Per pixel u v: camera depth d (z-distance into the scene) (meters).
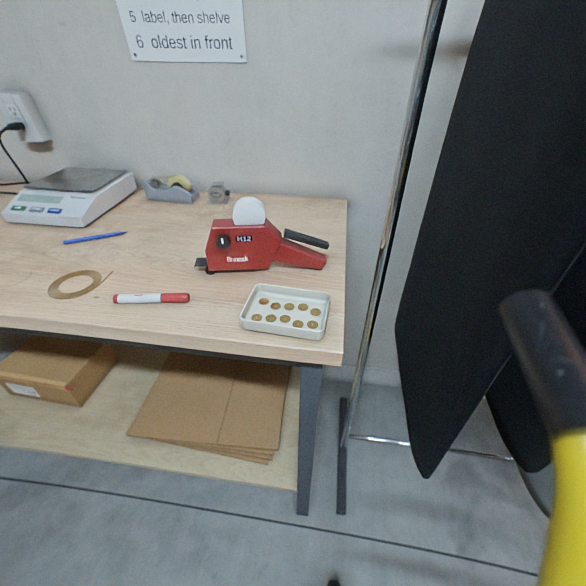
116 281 0.635
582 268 0.512
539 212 0.370
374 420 1.344
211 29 0.746
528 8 0.436
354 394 0.987
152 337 0.537
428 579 0.955
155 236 0.778
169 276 0.648
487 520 1.069
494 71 0.510
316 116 0.829
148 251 0.724
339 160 0.890
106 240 0.764
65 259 0.699
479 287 0.492
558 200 0.345
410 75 0.746
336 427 1.321
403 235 1.002
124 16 0.757
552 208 0.352
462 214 0.583
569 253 0.336
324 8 0.696
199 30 0.750
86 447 1.045
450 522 1.062
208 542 1.021
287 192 0.971
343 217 0.857
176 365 1.267
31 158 1.026
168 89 0.841
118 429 1.092
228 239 0.584
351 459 1.219
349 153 0.874
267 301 0.579
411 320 0.872
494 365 0.459
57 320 0.548
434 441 0.647
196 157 0.944
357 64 0.748
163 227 0.815
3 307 0.574
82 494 1.131
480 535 1.037
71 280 0.638
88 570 0.977
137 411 1.145
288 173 0.934
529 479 0.786
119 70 0.831
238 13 0.721
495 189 0.471
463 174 0.594
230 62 0.783
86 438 1.068
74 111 0.914
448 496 1.121
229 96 0.830
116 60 0.818
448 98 0.763
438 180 0.745
